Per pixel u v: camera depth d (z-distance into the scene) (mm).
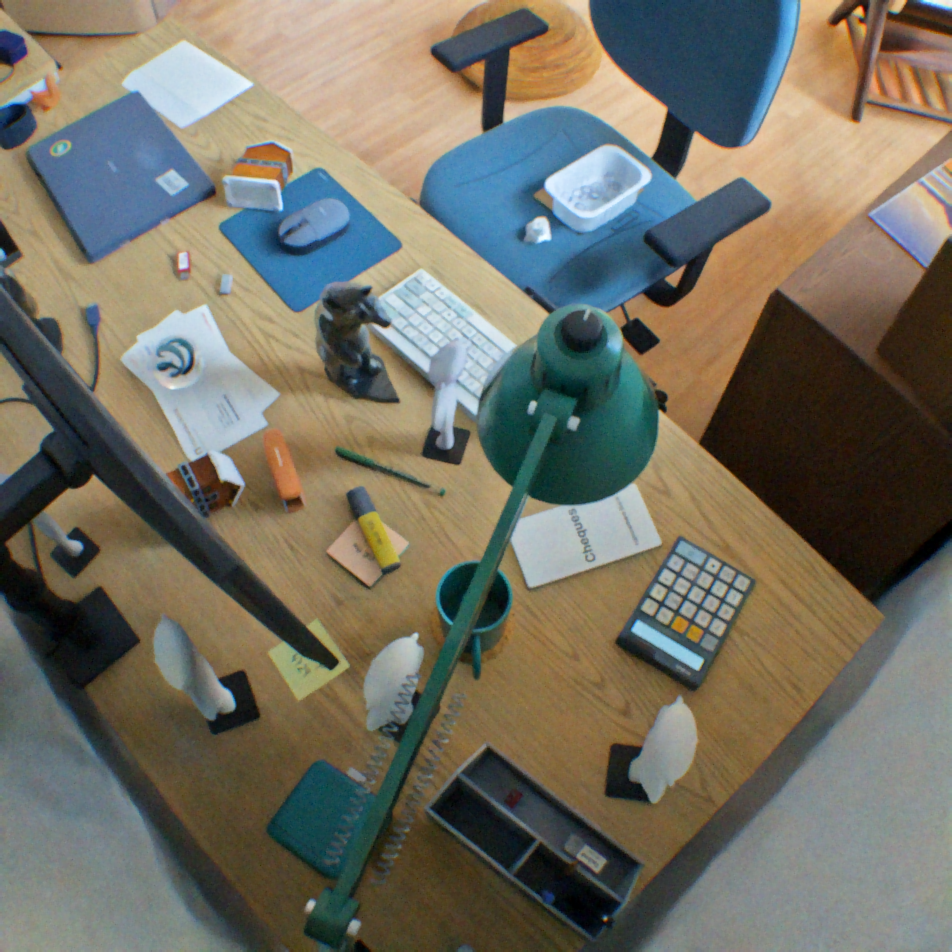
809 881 564
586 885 845
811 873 576
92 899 582
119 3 2431
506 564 1031
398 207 1275
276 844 887
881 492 1325
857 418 1267
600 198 1622
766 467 1545
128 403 1128
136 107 1365
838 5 2527
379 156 2306
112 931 566
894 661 953
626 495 1062
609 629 995
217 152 1334
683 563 1018
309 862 769
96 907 576
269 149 1275
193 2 2669
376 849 887
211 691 839
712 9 1329
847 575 1544
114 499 1066
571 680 969
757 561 1031
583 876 791
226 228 1257
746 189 1397
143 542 1041
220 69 1424
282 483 1025
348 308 969
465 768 848
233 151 1334
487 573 537
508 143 1688
